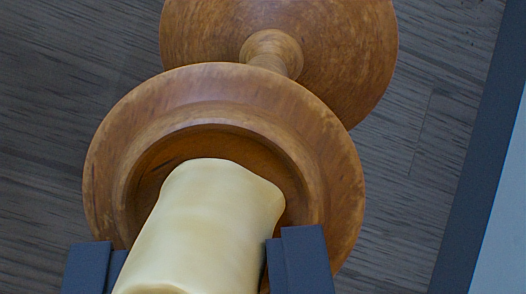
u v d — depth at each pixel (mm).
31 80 1358
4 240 1349
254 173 172
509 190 1522
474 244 1640
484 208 1647
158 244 134
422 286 1682
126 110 175
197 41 300
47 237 1378
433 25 1670
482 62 1723
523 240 1475
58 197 1383
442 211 1695
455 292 1640
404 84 1647
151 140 169
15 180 1354
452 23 1689
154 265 127
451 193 1702
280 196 169
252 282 139
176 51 305
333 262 178
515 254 1478
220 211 148
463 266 1644
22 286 1363
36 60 1360
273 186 170
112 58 1412
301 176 168
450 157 1698
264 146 169
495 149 1666
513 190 1517
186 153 172
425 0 1661
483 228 1636
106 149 176
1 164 1344
